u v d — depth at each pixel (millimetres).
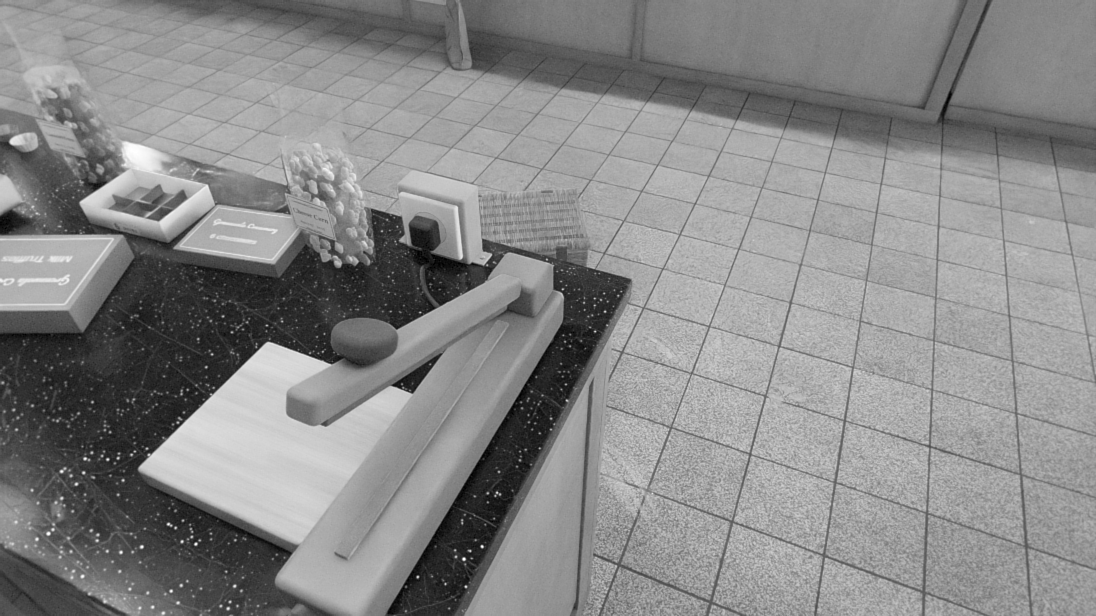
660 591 1481
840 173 2694
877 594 1473
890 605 1456
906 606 1454
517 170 2728
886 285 2209
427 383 708
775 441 1765
